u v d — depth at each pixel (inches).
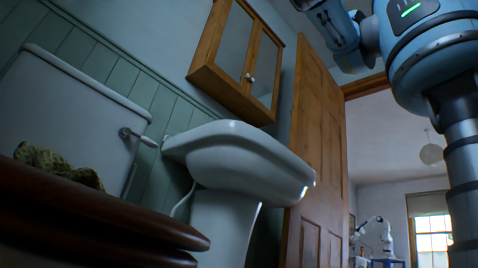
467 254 13.64
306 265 46.79
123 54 37.70
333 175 66.17
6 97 20.17
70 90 24.65
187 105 45.03
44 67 23.13
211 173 31.18
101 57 35.25
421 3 21.38
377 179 208.87
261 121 55.18
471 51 17.75
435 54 19.53
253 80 50.73
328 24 24.43
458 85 20.20
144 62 39.83
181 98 44.40
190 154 33.25
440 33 19.41
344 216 66.57
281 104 70.45
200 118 46.60
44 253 5.65
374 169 193.05
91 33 34.51
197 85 47.89
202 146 31.62
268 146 30.55
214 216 33.28
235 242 32.34
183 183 40.77
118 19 39.09
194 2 53.47
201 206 35.69
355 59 30.17
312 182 37.80
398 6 23.74
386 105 125.83
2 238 5.33
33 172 4.97
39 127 21.86
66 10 32.03
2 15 26.05
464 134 17.59
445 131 19.71
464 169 16.47
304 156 55.63
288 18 84.53
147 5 43.99
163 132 40.20
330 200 61.18
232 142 29.56
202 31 53.25
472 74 18.48
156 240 8.23
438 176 183.28
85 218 6.19
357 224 213.54
